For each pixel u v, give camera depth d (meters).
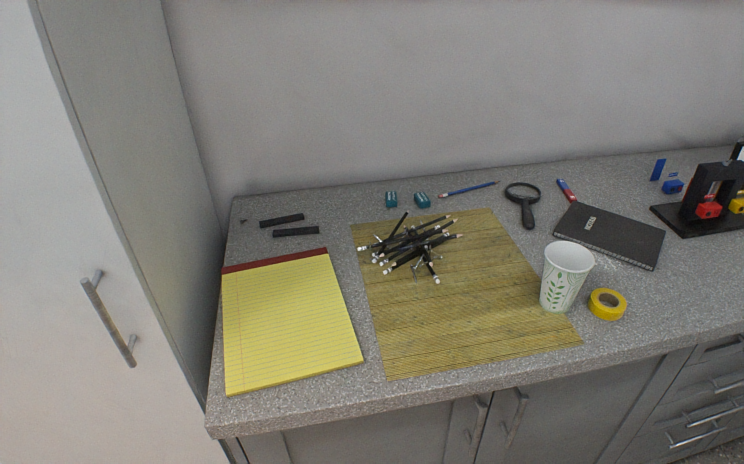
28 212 0.487
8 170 0.452
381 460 0.856
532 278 0.828
